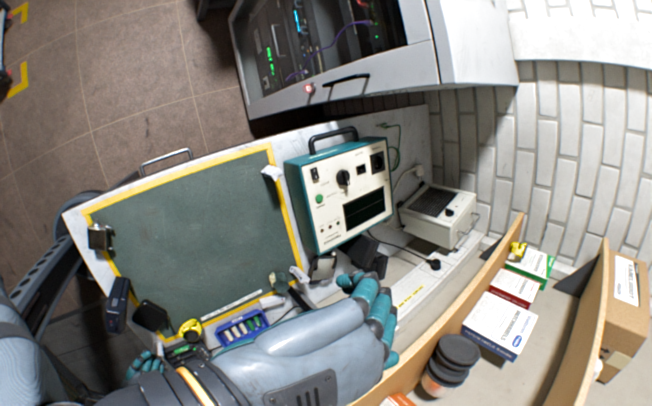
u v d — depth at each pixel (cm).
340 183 55.9
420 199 85.5
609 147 32.5
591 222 42.2
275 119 141.1
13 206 63.9
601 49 23.1
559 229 53.3
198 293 54.1
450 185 90.0
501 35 40.3
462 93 71.0
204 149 123.3
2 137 53.0
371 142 59.2
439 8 26.7
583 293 39.3
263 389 8.8
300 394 9.3
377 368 12.0
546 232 58.0
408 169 85.4
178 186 47.0
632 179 27.2
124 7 76.9
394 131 77.3
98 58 78.9
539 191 57.5
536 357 35.5
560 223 52.8
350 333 12.0
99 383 101.6
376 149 60.9
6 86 47.2
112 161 97.3
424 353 36.0
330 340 11.3
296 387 9.4
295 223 64.8
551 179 52.7
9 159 58.8
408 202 85.3
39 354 5.2
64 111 75.5
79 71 74.8
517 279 48.5
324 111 147.4
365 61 44.4
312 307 60.2
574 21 26.1
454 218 68.5
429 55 32.4
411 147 83.8
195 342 52.7
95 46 75.7
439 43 29.9
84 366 95.1
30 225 72.4
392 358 17.1
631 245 28.9
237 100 126.4
